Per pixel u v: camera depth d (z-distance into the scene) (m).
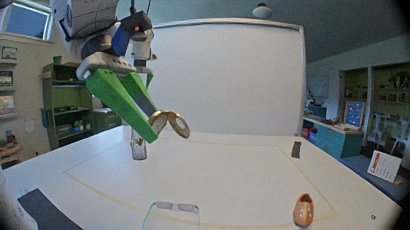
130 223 0.266
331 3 1.115
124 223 0.261
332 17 1.411
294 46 0.926
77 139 1.774
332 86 3.218
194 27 1.053
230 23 0.998
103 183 0.407
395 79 1.222
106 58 0.146
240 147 0.832
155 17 2.288
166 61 1.131
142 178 0.484
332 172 0.429
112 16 0.147
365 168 0.638
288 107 1.001
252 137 1.020
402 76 0.991
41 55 1.049
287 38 0.928
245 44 1.002
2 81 0.550
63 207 0.236
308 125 2.051
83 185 0.363
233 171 0.562
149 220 0.290
